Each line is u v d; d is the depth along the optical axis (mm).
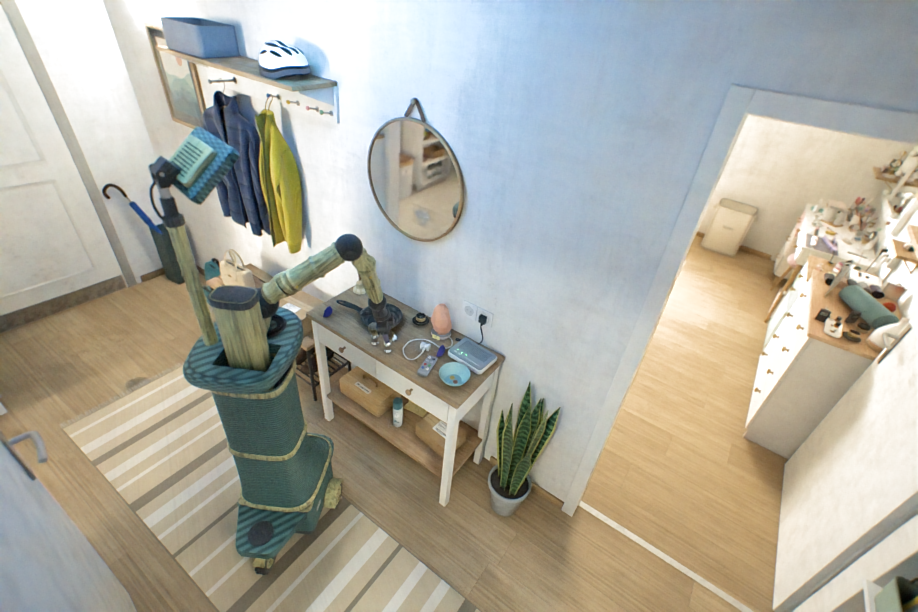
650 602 2046
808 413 2592
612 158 1438
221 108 2391
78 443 2416
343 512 2240
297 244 2572
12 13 2516
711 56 1178
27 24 2581
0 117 2617
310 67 2026
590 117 1421
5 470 1105
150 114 3087
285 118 2283
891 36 992
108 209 3230
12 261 2905
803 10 1048
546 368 2005
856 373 2364
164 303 3425
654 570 2161
